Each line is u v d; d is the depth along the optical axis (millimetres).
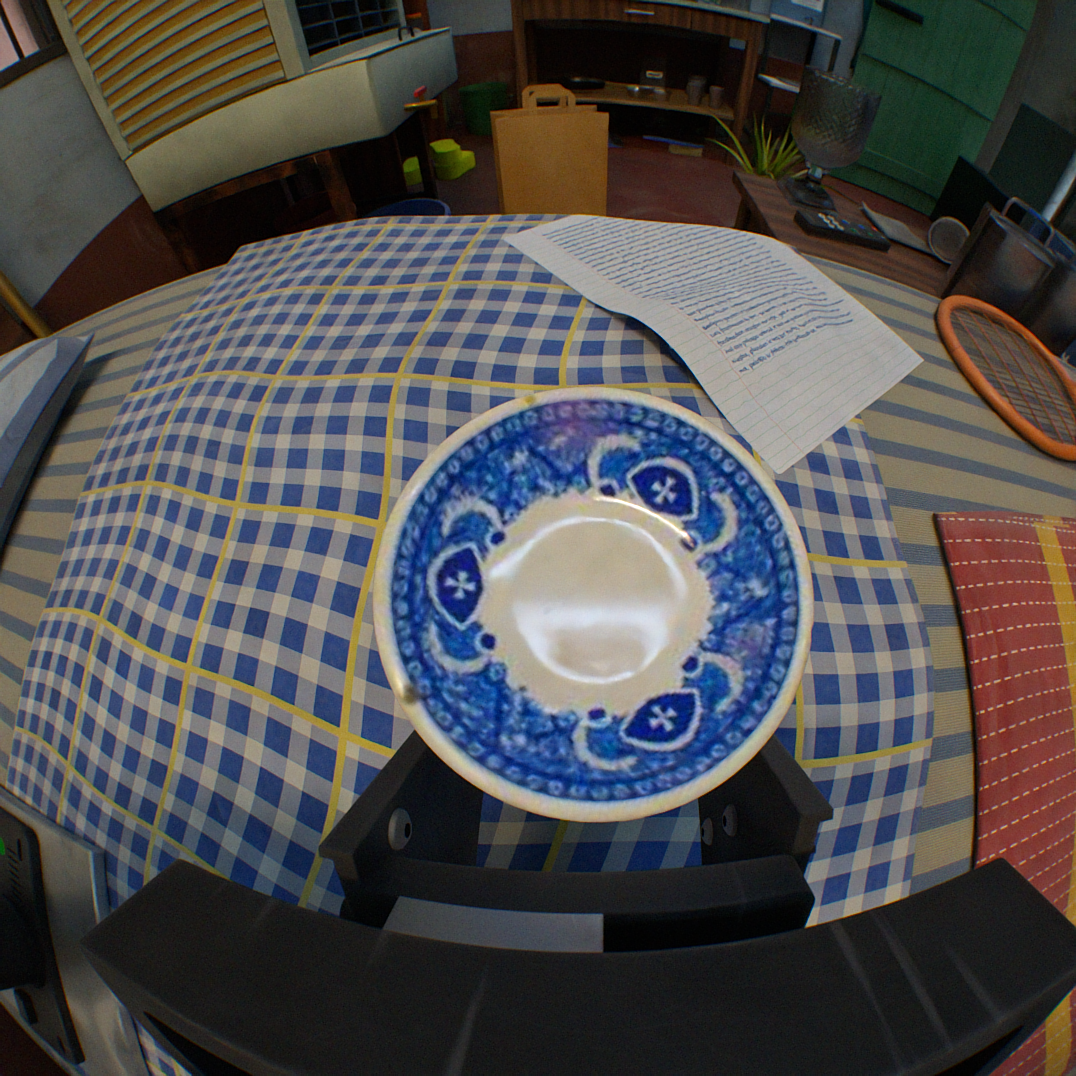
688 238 304
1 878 100
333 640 191
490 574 72
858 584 190
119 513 227
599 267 288
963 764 148
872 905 128
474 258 299
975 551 185
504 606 71
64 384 257
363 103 455
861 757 158
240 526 217
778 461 218
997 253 308
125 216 514
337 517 216
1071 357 636
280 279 314
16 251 306
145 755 167
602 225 313
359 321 276
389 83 464
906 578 189
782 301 249
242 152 495
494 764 54
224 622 196
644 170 1389
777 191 548
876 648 177
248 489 226
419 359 256
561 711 65
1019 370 260
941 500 207
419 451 228
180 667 186
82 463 252
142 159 437
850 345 250
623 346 253
